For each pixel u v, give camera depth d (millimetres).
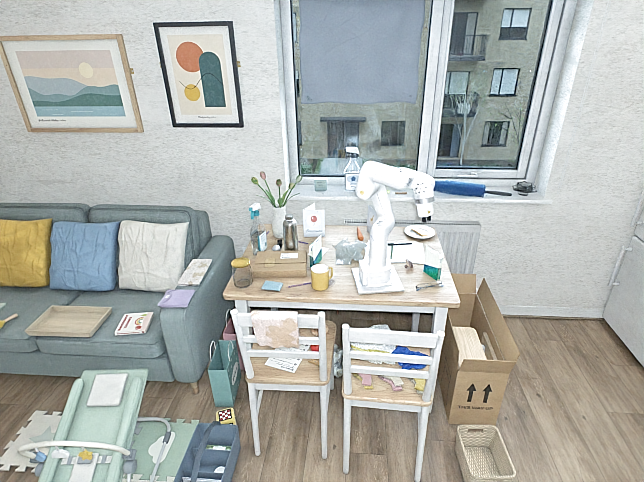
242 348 1641
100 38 2173
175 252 2306
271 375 1780
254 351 1661
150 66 2245
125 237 2303
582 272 2632
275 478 1838
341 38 2260
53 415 2145
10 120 2456
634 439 1979
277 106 2292
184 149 2455
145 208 2406
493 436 1898
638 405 2153
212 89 2264
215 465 1891
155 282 2303
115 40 2185
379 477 1834
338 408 2167
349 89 2394
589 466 1864
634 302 2417
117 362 2135
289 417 2122
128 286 2360
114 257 2390
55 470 1645
